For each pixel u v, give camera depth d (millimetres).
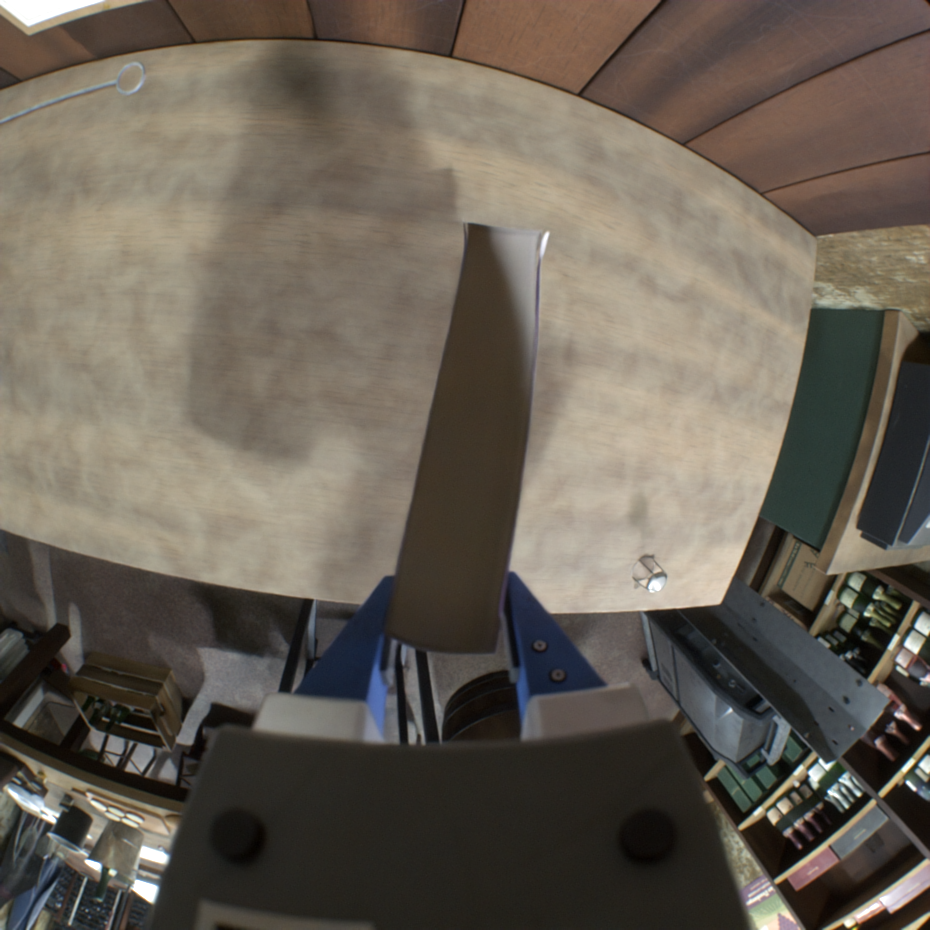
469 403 95
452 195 314
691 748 1958
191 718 1541
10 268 237
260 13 193
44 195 225
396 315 340
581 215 335
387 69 263
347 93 266
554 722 57
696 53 185
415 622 78
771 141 252
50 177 220
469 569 82
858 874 659
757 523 1734
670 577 488
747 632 1075
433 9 203
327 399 351
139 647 1378
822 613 1350
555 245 341
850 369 584
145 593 1310
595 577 462
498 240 116
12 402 280
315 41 240
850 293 511
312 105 265
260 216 291
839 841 769
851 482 568
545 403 386
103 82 199
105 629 1325
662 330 383
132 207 259
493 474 89
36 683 1201
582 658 73
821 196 291
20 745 636
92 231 255
